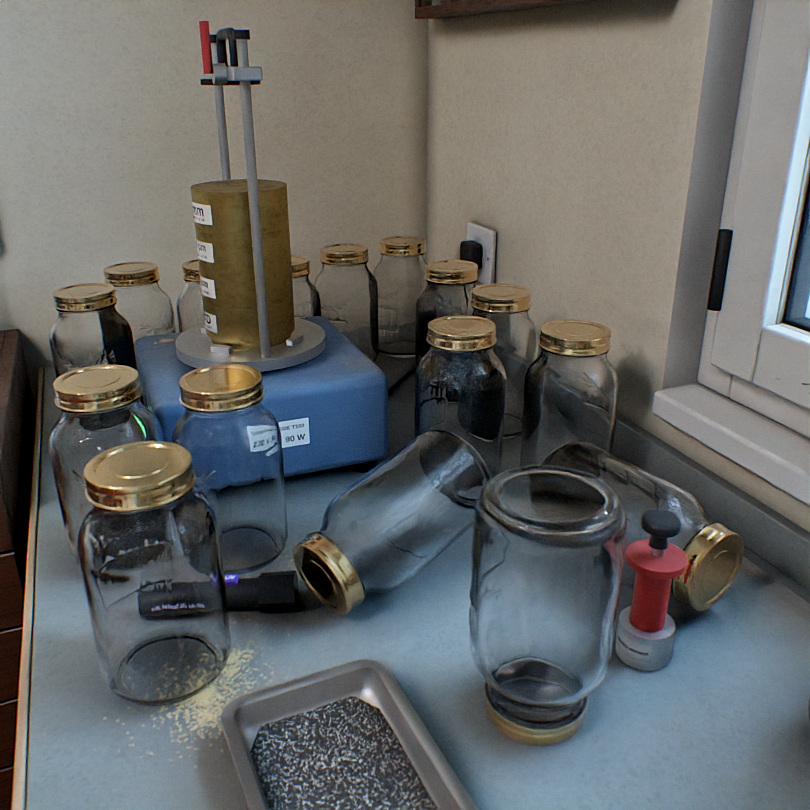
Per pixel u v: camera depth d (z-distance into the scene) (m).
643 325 0.889
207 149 1.228
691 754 0.540
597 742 0.550
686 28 0.762
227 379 0.694
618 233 0.906
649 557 0.595
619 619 0.624
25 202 1.163
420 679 0.607
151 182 1.216
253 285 0.851
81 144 1.163
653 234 0.850
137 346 0.969
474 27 1.144
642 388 0.907
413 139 1.342
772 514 0.738
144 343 0.966
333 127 1.286
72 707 0.583
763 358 0.764
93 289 0.976
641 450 0.900
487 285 0.978
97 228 1.212
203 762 0.536
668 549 0.605
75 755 0.543
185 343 0.902
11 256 1.182
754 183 0.743
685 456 0.847
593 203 0.942
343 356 0.919
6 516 0.812
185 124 1.204
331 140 1.292
